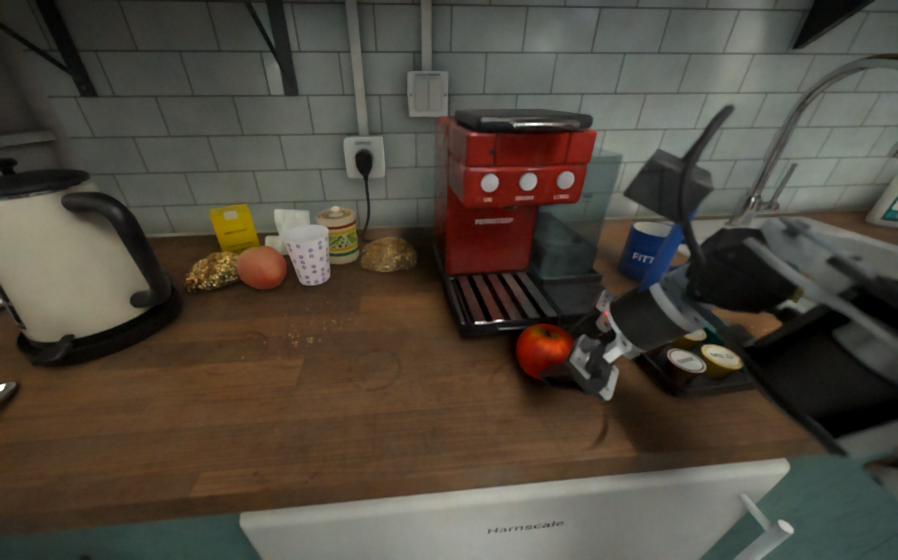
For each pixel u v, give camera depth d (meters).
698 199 0.222
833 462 0.399
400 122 0.699
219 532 0.351
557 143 0.351
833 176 0.859
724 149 0.795
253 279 0.527
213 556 0.378
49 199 0.362
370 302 0.531
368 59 0.637
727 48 0.684
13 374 0.399
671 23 0.652
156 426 0.337
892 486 0.180
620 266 0.608
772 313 0.246
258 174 0.727
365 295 0.550
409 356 0.424
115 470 0.298
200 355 0.427
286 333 0.465
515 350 0.433
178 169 0.707
